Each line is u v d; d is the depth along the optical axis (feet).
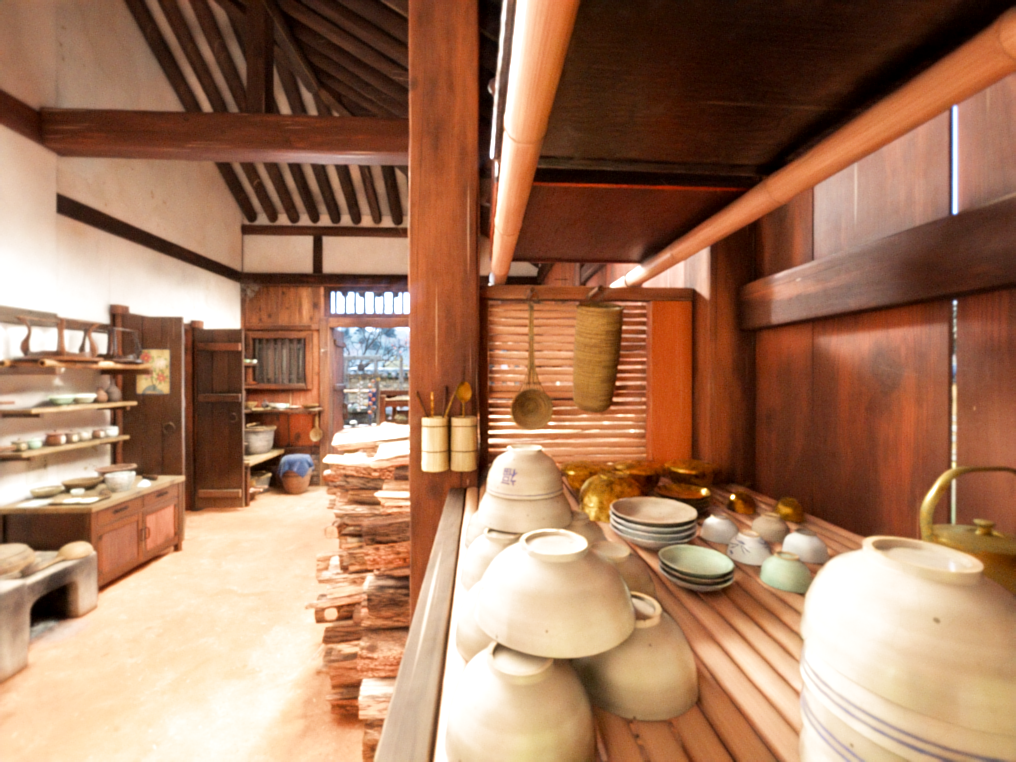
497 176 2.416
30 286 9.782
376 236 18.974
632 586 1.788
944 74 1.379
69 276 10.773
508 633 1.249
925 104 1.465
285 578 10.237
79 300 11.046
